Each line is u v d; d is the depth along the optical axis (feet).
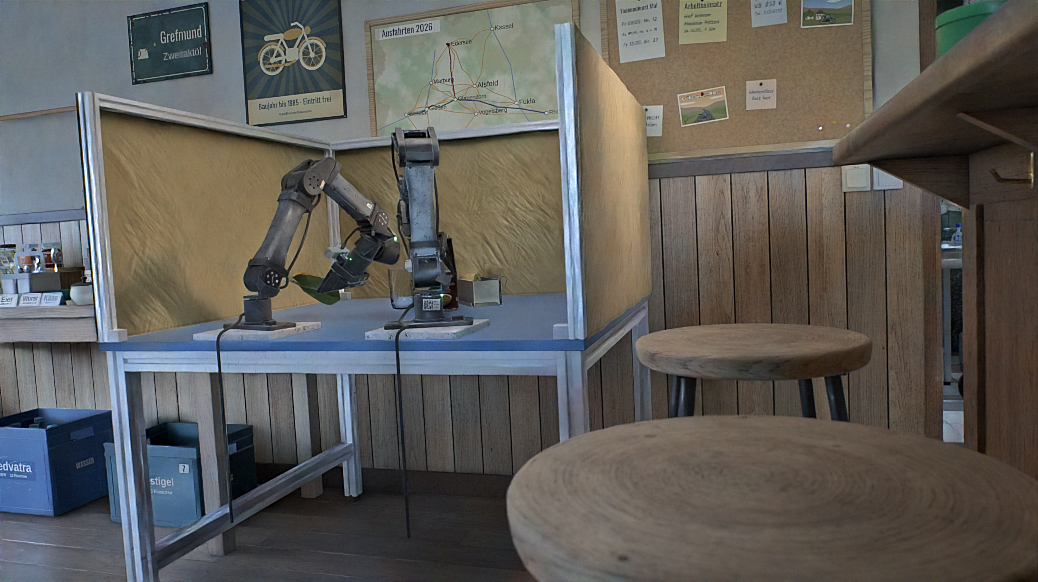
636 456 1.723
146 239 5.949
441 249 6.175
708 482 1.520
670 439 1.850
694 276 7.728
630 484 1.533
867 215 7.198
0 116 10.034
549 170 7.870
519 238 8.038
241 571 6.926
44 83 10.091
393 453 8.929
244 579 6.752
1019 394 3.538
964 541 1.177
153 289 5.998
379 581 6.592
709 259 7.670
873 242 7.200
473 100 8.250
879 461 1.595
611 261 5.282
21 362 10.607
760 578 1.091
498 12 8.088
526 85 8.059
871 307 7.250
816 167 7.286
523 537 1.353
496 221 8.093
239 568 6.994
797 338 3.392
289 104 8.960
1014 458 3.625
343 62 8.702
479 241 8.190
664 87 7.633
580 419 4.424
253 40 9.041
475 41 8.191
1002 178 3.295
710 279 7.683
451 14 8.250
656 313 7.874
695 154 7.574
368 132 8.702
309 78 8.853
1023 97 2.208
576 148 4.291
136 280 5.846
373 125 8.612
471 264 8.232
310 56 8.827
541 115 8.035
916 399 7.192
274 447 9.428
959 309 15.156
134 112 5.730
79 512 8.745
